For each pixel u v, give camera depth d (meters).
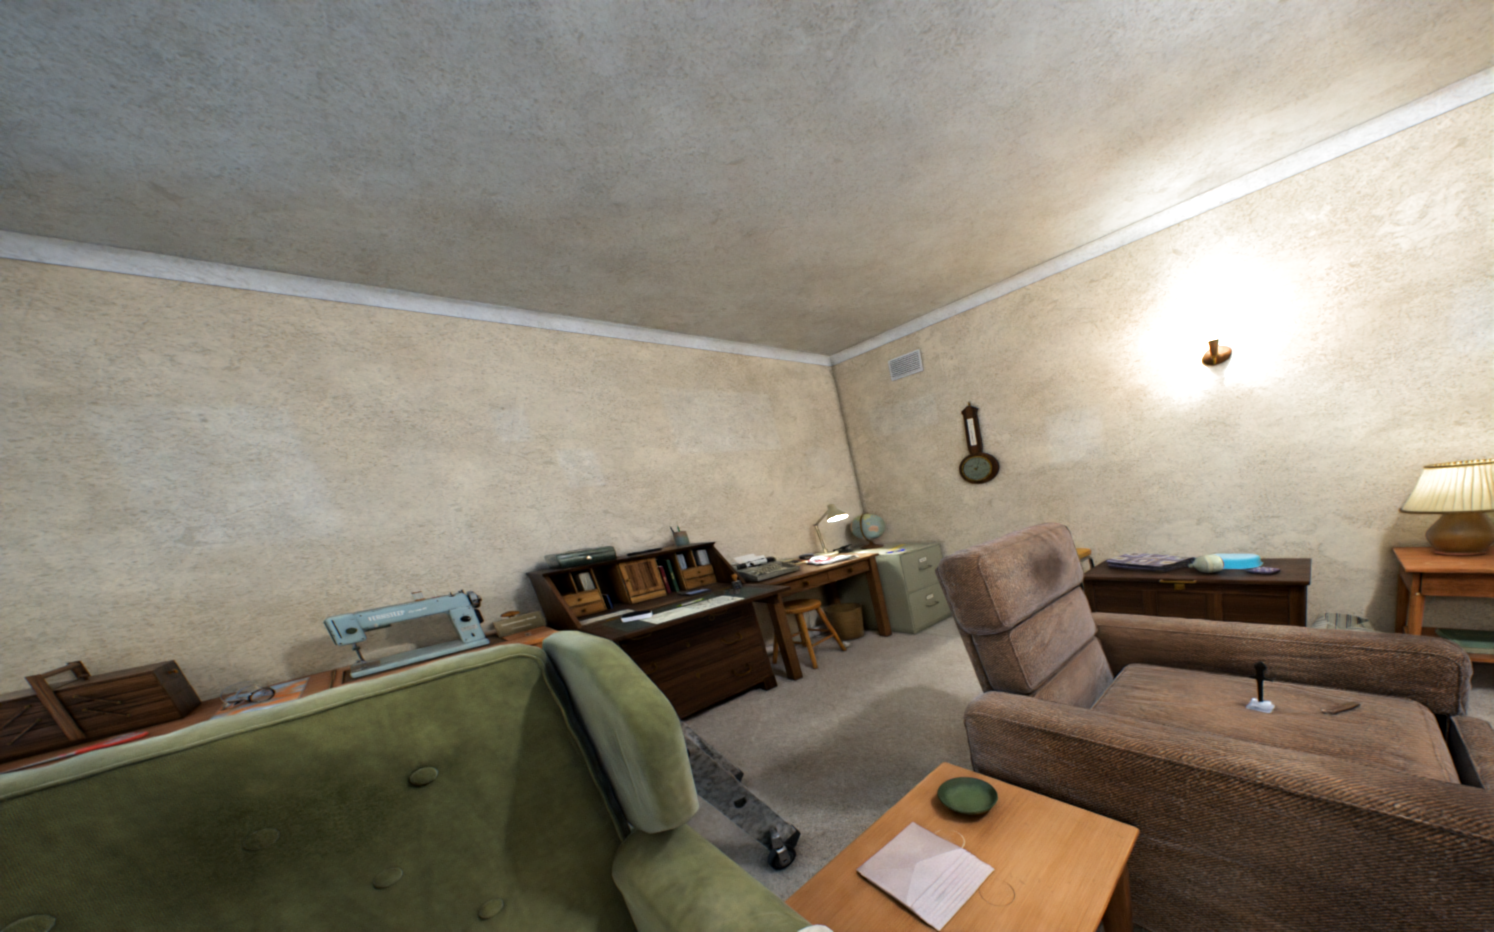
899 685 2.287
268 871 0.477
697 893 0.584
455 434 1.913
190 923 0.443
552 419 2.154
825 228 1.723
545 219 1.466
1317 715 0.989
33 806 0.409
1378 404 1.752
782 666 2.777
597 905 0.666
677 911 0.573
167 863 0.441
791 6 0.935
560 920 0.633
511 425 2.045
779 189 1.475
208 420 1.487
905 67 1.106
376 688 0.567
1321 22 1.138
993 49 1.090
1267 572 1.798
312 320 1.637
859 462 3.502
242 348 1.532
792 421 3.136
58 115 0.952
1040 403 2.531
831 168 1.412
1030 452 2.651
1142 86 1.261
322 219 1.337
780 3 0.927
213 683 1.501
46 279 1.295
